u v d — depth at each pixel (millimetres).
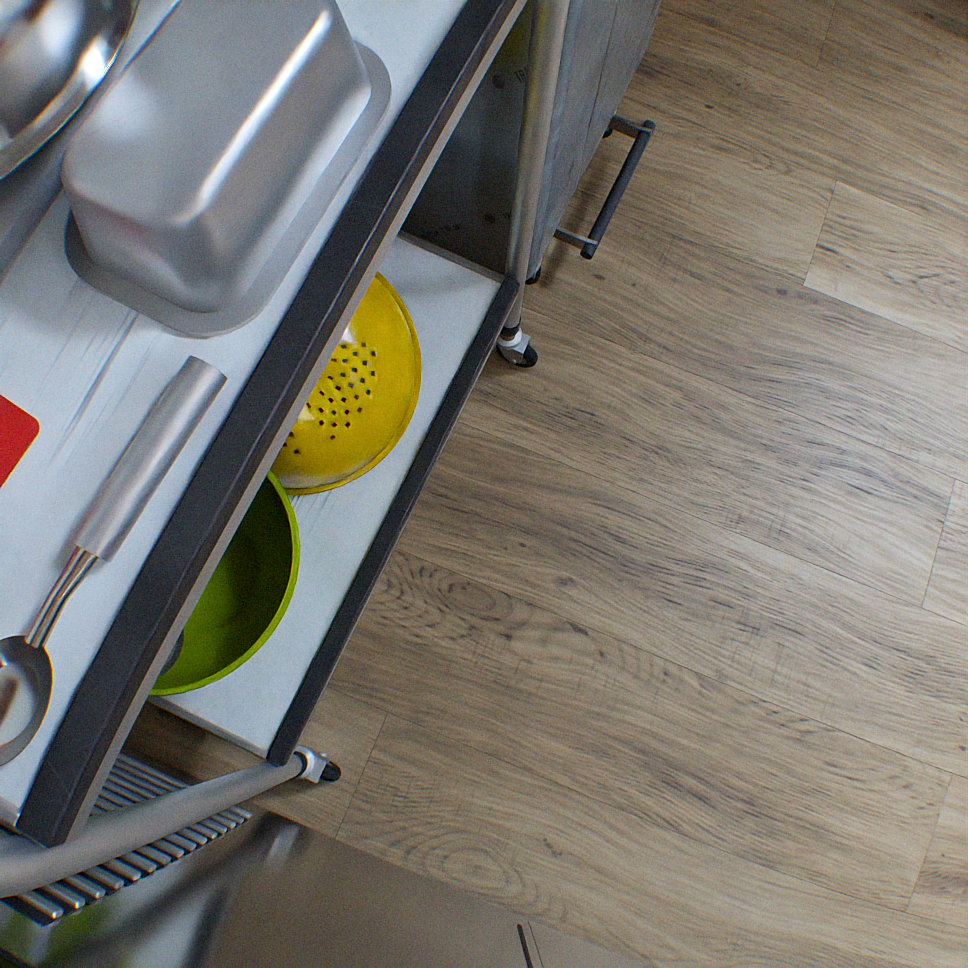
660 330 1233
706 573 1150
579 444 1186
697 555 1155
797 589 1151
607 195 1283
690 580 1147
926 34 1401
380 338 822
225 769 1059
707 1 1384
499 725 1089
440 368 937
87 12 348
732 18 1378
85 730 347
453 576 1132
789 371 1228
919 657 1136
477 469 1170
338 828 1049
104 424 386
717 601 1141
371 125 426
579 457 1181
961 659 1138
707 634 1130
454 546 1142
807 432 1206
